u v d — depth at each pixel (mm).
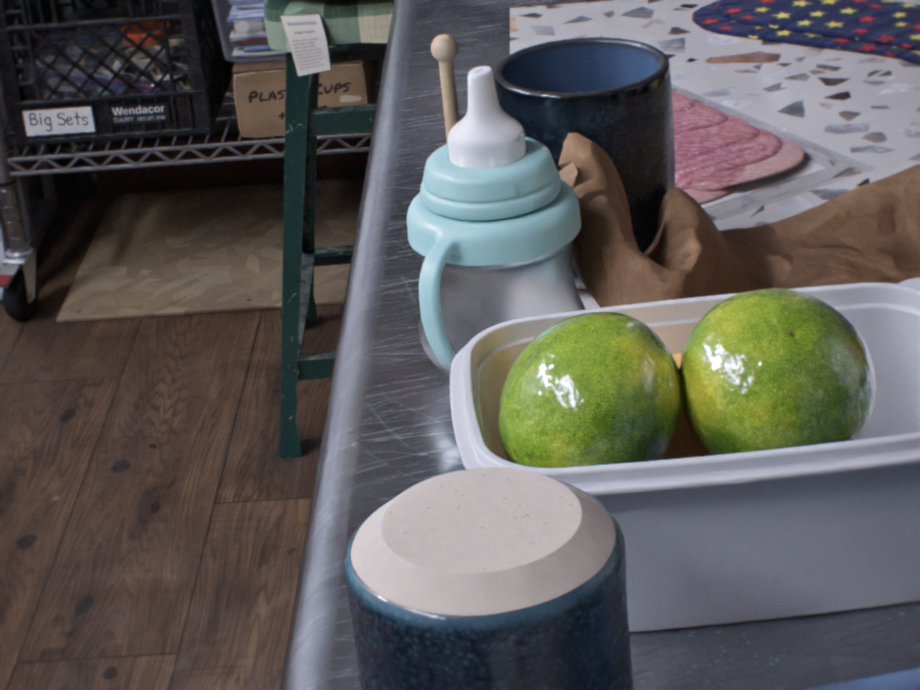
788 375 666
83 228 3418
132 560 2468
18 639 2336
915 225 958
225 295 3117
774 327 674
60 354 2994
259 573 2419
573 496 589
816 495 673
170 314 3081
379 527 583
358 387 875
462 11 1336
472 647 554
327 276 3148
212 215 3406
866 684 588
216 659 2268
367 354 902
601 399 664
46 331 3068
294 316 2600
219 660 2266
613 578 570
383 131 1158
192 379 2886
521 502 588
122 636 2324
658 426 672
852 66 1177
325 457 834
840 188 1019
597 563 568
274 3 2461
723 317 684
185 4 2936
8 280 3036
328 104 2974
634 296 838
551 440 669
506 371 763
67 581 2438
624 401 665
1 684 2259
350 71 2951
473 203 815
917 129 1082
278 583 2396
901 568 690
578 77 960
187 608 2365
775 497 672
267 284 3140
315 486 823
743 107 1132
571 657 564
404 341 909
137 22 2950
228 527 2519
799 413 666
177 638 2312
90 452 2719
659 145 911
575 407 665
